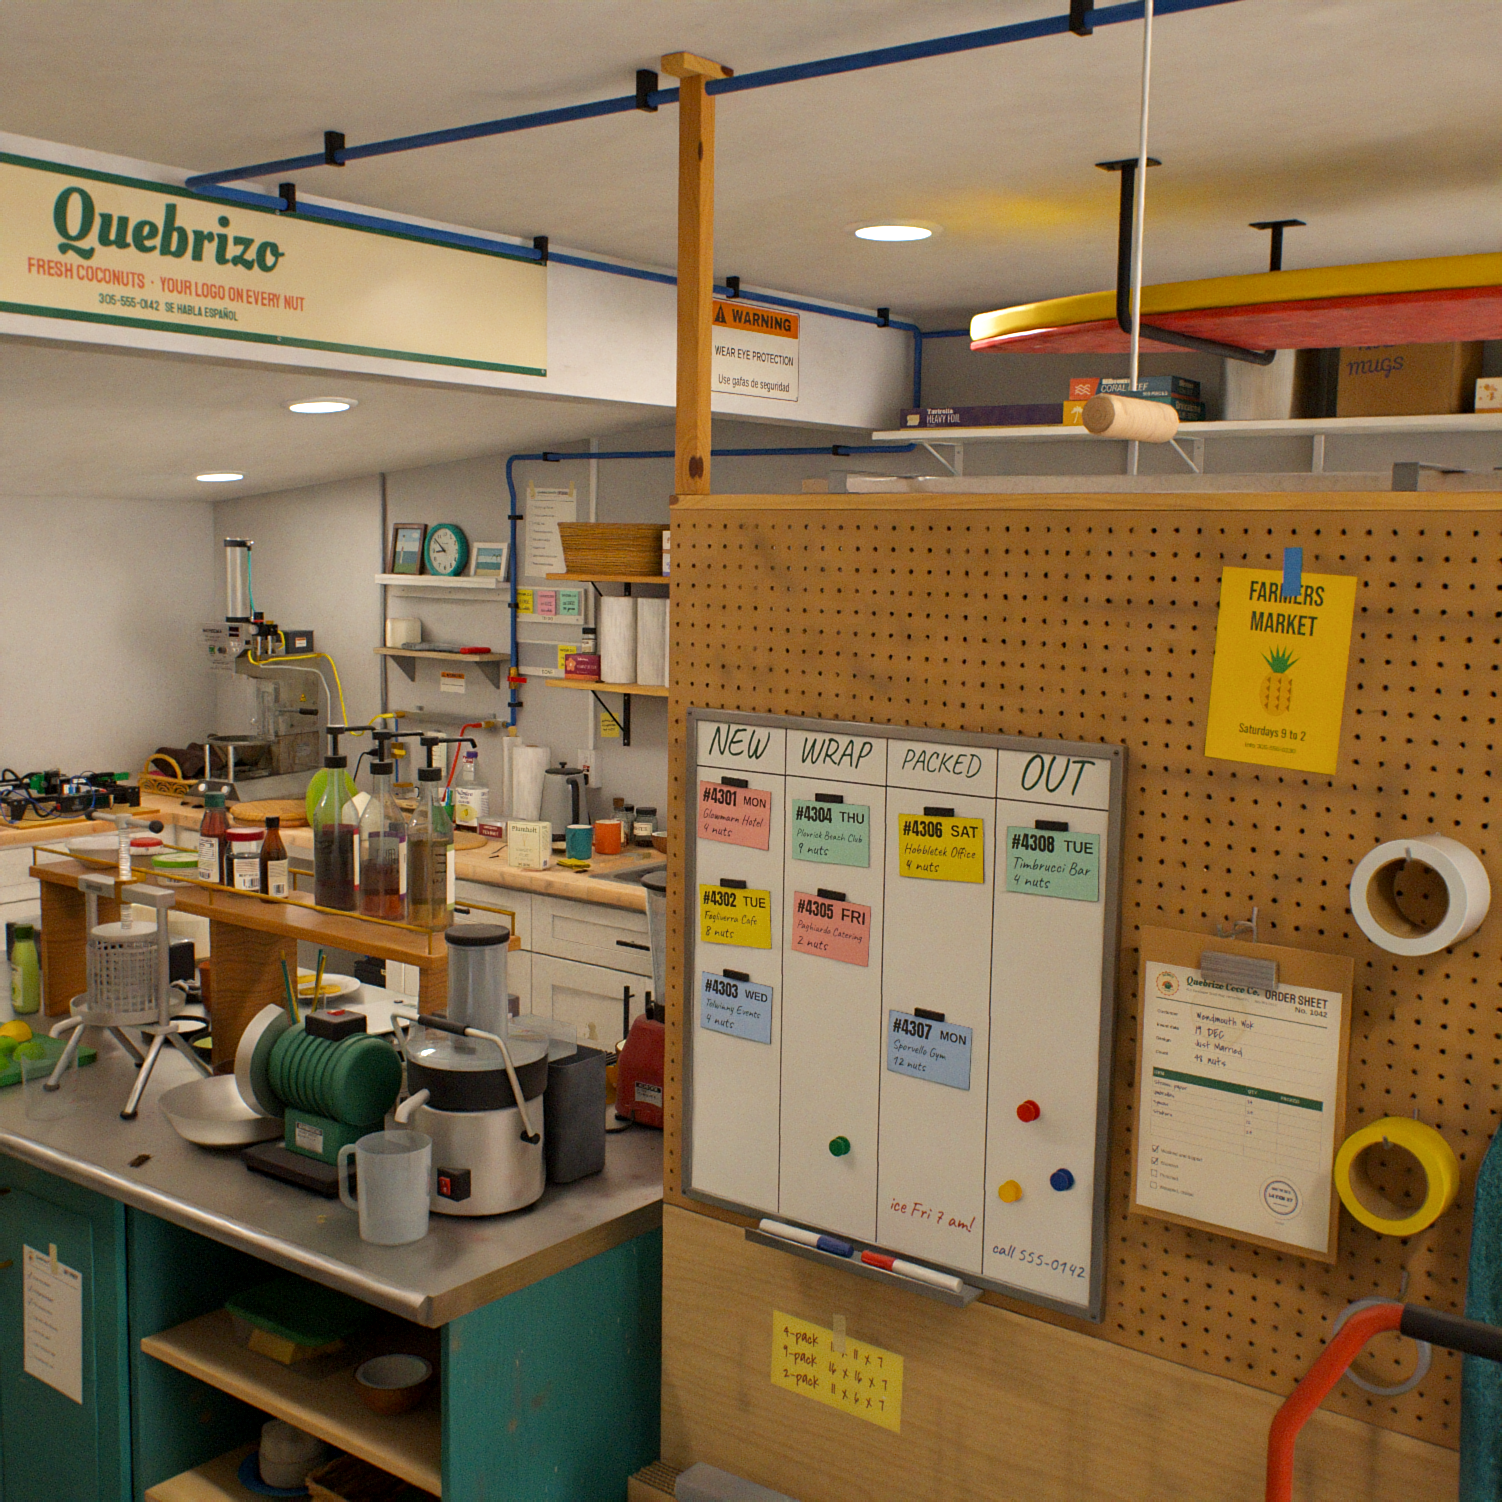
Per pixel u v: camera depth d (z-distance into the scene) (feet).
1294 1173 5.962
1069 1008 6.522
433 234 10.851
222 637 19.301
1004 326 10.429
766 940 7.354
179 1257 8.853
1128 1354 6.531
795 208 10.481
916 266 12.582
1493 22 6.604
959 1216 6.894
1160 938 6.192
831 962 7.168
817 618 7.108
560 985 15.959
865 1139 7.139
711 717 7.422
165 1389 8.855
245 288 10.012
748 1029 7.453
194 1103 9.082
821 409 14.497
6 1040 10.090
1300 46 6.955
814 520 7.077
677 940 7.706
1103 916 6.406
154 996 9.436
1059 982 6.539
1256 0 6.384
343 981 11.852
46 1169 8.709
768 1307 7.566
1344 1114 5.850
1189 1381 6.389
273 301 10.168
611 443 17.744
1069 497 6.385
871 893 7.020
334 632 20.590
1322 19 6.599
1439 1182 5.526
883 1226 7.120
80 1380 8.902
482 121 8.429
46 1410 9.137
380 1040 8.300
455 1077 7.776
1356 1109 5.930
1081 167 9.225
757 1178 7.500
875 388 15.090
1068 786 6.448
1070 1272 6.613
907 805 6.881
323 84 7.790
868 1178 7.146
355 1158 8.314
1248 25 6.688
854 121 8.303
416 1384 7.902
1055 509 6.426
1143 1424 6.517
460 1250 7.554
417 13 6.711
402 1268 7.359
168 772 20.545
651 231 11.341
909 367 15.478
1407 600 5.688
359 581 20.247
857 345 14.825
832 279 13.266
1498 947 5.607
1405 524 5.672
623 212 10.701
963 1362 6.979
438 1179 7.848
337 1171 8.193
